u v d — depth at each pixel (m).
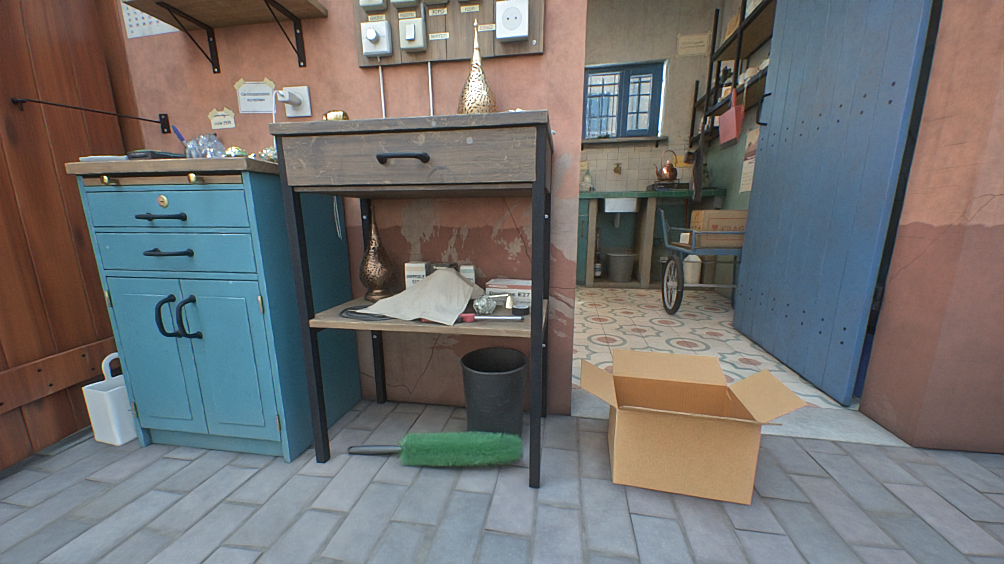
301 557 0.716
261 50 1.128
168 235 0.900
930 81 1.019
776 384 0.871
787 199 1.618
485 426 1.016
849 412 1.224
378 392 1.282
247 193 0.840
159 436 1.073
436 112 1.076
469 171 0.754
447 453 0.938
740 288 2.038
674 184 3.141
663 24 3.286
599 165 3.603
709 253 2.148
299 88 1.123
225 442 1.035
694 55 3.293
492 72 1.028
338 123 0.772
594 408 1.247
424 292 0.948
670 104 3.403
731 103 2.358
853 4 1.266
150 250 0.899
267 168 0.870
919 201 1.043
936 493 0.872
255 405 0.961
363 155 0.785
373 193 0.899
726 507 0.830
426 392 1.280
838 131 1.318
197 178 0.830
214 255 0.890
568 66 0.992
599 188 3.647
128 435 1.089
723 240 2.162
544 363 1.153
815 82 1.460
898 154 1.076
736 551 0.723
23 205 0.980
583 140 3.514
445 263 1.082
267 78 1.143
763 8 2.051
